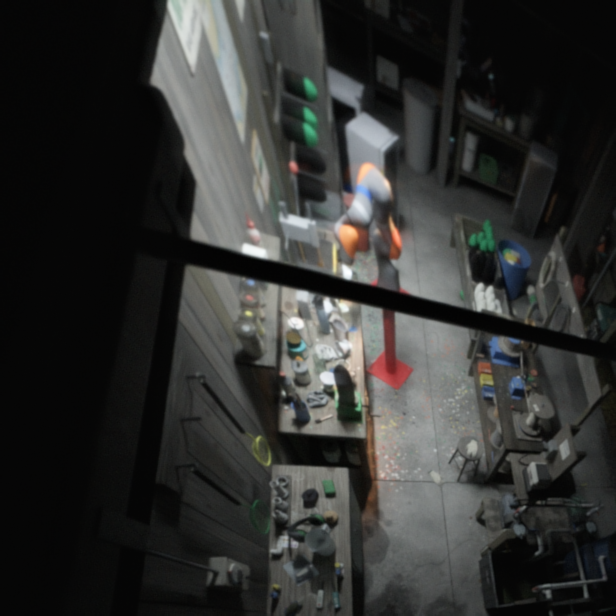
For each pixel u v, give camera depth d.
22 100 0.171
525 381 2.770
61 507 0.157
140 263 0.213
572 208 5.197
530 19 5.308
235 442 1.469
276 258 1.748
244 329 1.442
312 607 1.728
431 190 4.547
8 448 0.137
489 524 2.789
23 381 0.144
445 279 4.125
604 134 4.389
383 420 3.220
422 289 3.930
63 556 0.153
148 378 0.217
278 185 2.426
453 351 3.818
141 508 0.204
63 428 0.161
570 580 2.826
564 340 0.346
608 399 4.609
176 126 0.264
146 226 0.221
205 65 1.420
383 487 3.016
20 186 0.159
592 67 4.772
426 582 2.901
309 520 1.781
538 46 5.581
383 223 2.058
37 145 0.167
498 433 3.201
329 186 3.271
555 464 2.028
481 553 3.139
